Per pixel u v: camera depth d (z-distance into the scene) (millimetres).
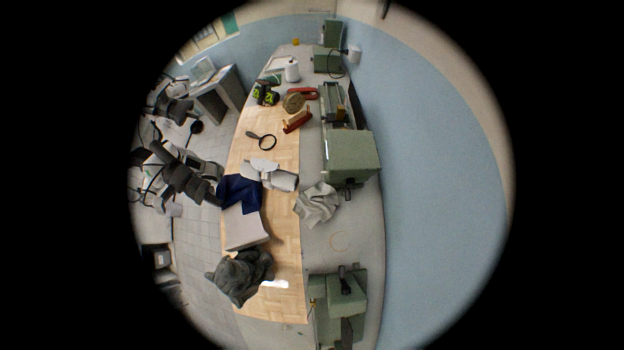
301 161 478
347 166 290
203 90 839
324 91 564
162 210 143
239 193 397
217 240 1134
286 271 365
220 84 882
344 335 199
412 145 270
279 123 523
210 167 694
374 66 354
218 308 823
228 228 318
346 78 659
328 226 418
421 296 174
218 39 565
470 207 114
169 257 854
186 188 220
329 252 394
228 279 135
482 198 91
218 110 1462
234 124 1588
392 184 385
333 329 279
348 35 488
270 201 430
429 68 138
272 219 413
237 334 703
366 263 384
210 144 1484
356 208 438
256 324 275
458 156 138
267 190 440
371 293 348
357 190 456
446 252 150
